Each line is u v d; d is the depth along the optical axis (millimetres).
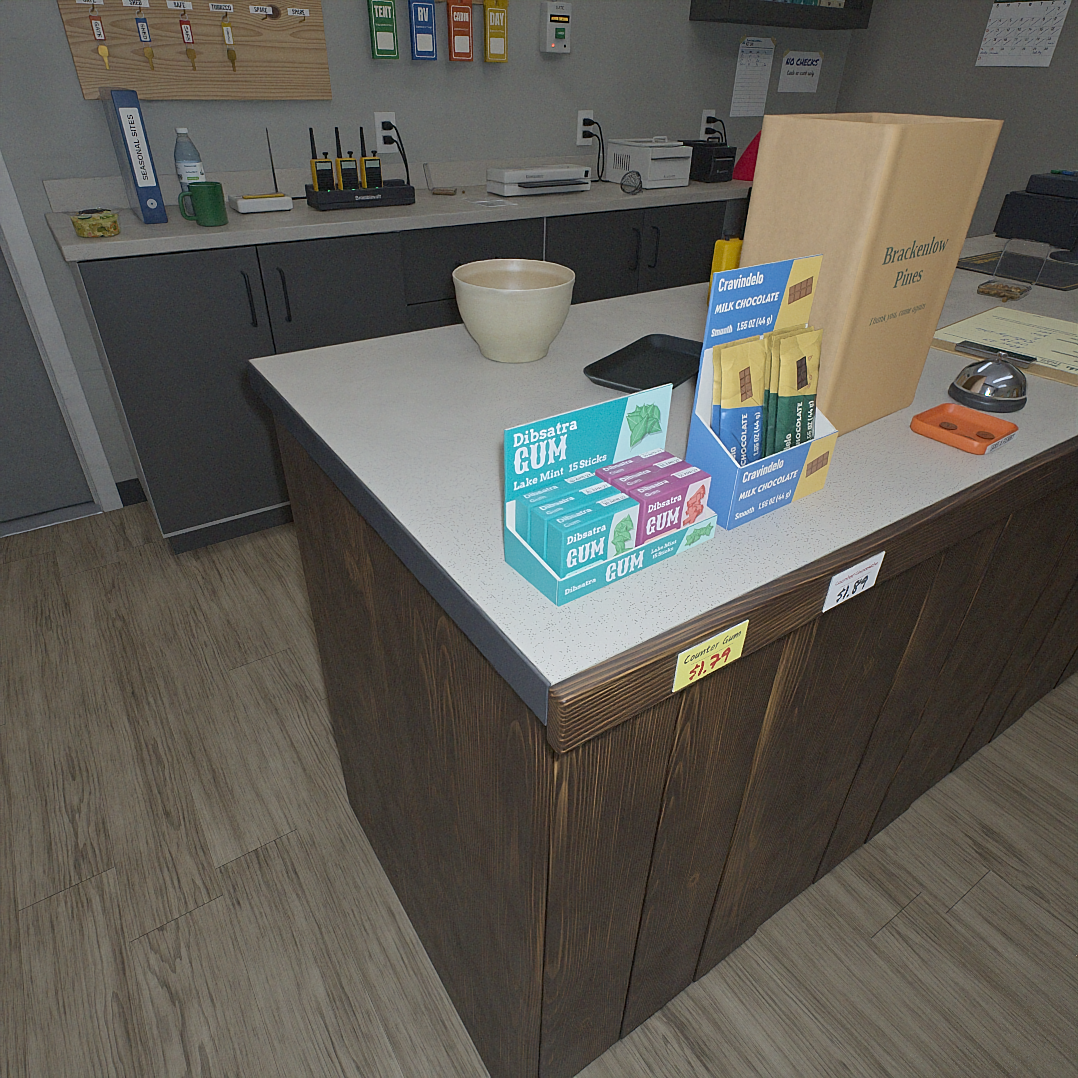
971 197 734
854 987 1174
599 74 2620
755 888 1029
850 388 755
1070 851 1390
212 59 1951
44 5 1736
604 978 866
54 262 1979
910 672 974
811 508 658
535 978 751
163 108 1957
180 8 1864
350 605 927
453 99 2373
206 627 1884
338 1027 1109
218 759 1529
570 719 462
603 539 535
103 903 1264
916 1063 1085
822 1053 1094
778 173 695
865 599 765
